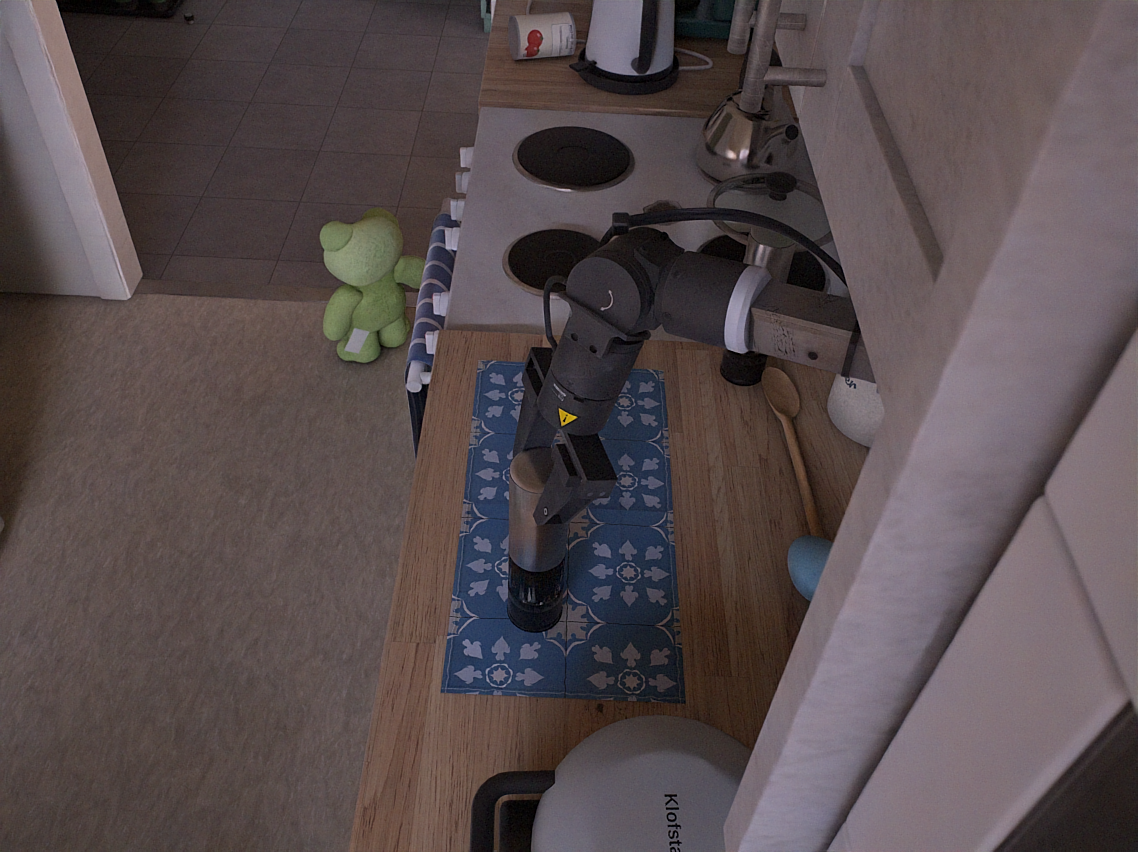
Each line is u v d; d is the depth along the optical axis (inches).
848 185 19.36
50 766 68.66
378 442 91.70
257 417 93.29
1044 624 7.30
